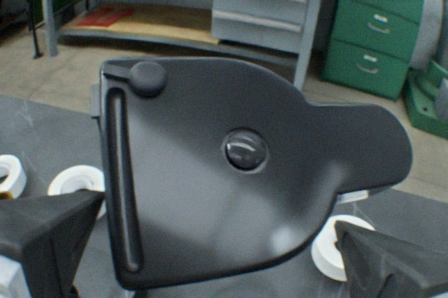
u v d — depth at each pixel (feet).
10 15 7.849
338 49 5.829
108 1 8.078
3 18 8.125
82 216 0.298
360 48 5.658
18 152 1.108
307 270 0.864
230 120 0.380
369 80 6.043
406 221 0.986
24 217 0.214
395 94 6.035
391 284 0.233
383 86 6.018
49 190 0.998
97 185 0.954
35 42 6.612
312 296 0.808
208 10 7.342
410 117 5.799
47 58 6.824
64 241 0.248
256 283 0.833
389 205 1.033
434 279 0.188
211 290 0.813
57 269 0.233
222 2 5.046
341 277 0.816
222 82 0.396
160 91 0.365
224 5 5.075
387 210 1.018
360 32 5.438
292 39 5.163
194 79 0.387
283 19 4.965
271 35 5.225
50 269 0.223
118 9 7.375
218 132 0.370
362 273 0.289
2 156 1.007
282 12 4.885
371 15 5.124
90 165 1.088
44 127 1.214
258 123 0.389
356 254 0.311
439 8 5.420
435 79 5.618
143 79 0.350
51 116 1.263
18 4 8.614
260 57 6.052
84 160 1.102
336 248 0.915
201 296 0.800
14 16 7.872
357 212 1.010
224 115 0.380
